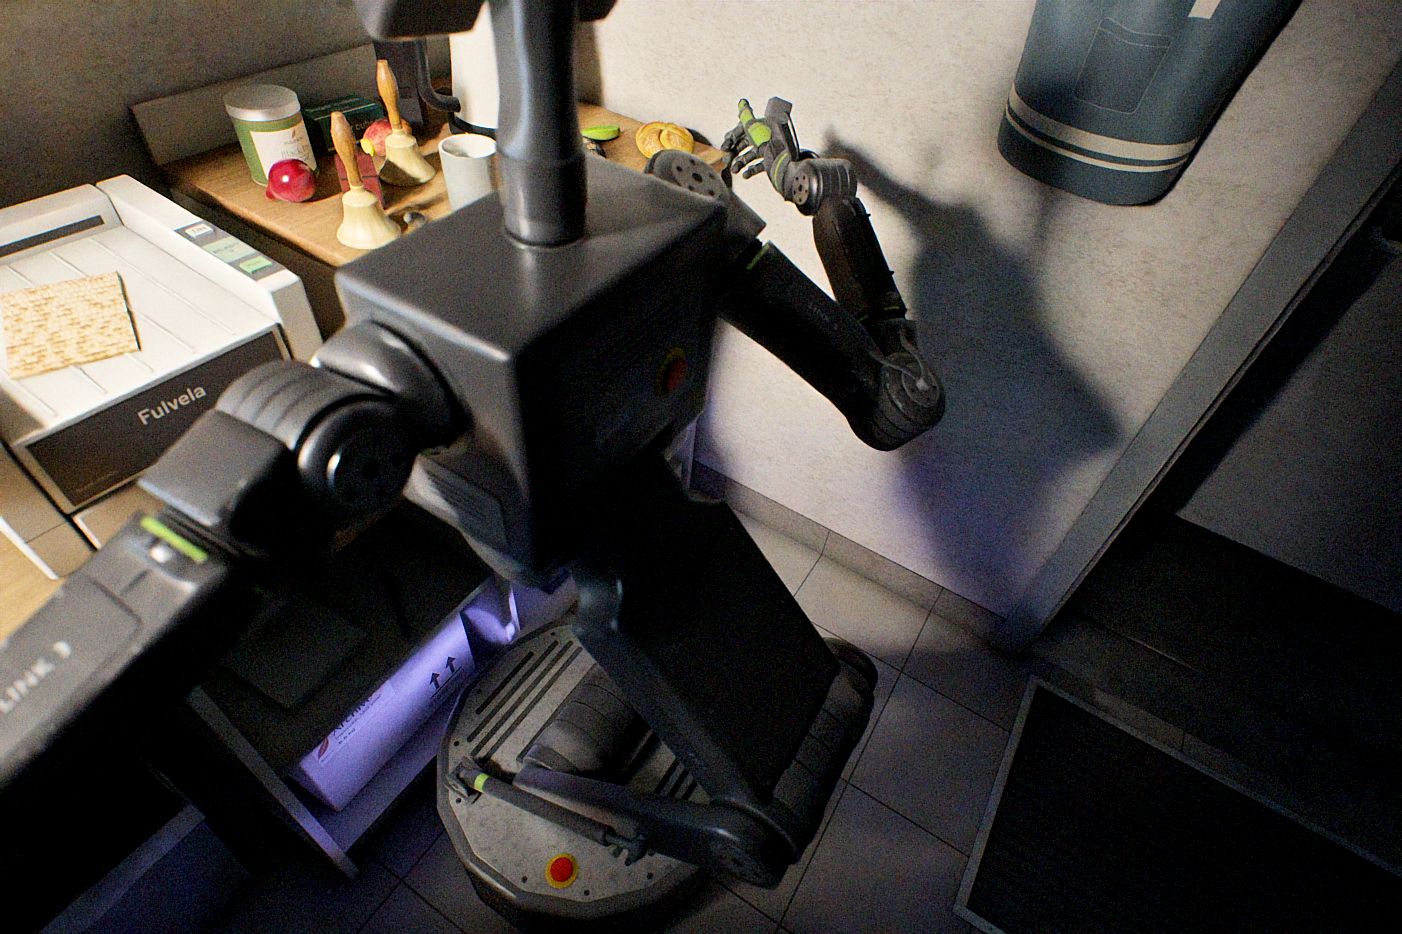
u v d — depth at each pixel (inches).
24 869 45.58
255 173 41.64
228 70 43.73
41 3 35.45
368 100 46.78
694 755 30.47
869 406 31.37
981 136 43.33
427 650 50.51
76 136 38.89
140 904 40.58
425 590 47.33
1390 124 33.75
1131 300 44.46
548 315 19.27
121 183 36.44
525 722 48.51
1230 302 41.48
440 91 49.88
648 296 22.44
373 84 51.33
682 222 23.47
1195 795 60.44
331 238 39.00
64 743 15.14
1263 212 38.53
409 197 42.84
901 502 64.02
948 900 53.08
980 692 64.98
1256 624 62.35
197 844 42.17
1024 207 44.44
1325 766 63.66
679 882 43.31
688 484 77.07
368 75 50.72
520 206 20.61
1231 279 41.10
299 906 48.50
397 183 43.54
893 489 63.59
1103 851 56.45
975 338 51.21
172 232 34.18
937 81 42.79
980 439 55.95
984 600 65.89
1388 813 61.33
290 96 40.38
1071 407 50.58
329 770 46.47
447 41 54.89
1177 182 39.69
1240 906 54.80
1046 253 45.38
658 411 26.87
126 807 49.98
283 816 46.18
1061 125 38.55
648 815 33.70
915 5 41.07
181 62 41.50
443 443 20.58
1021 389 51.71
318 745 44.33
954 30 40.82
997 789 58.88
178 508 16.51
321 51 47.94
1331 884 56.64
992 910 52.74
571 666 51.62
